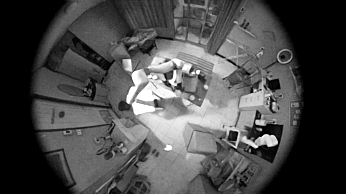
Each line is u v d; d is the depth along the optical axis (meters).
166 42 2.207
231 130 0.947
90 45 1.230
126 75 2.081
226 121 1.221
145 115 1.611
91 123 0.816
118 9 1.191
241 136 0.642
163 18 1.355
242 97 1.154
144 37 1.975
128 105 1.650
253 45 0.640
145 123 1.558
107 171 0.331
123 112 1.739
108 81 2.235
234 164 0.607
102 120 1.132
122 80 2.059
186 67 0.873
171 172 1.091
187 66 0.875
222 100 1.372
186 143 0.892
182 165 1.119
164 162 1.210
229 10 0.434
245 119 0.891
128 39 2.172
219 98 1.401
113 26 1.618
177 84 0.565
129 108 1.696
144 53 1.997
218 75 1.547
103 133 0.807
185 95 0.850
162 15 1.252
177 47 2.035
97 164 0.322
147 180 1.059
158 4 0.896
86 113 0.879
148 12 1.227
